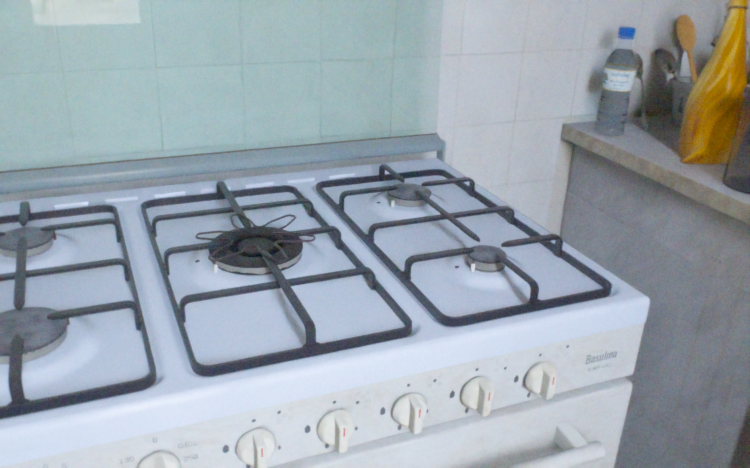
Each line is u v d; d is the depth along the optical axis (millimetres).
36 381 721
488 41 1481
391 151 1338
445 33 1435
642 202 1500
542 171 1676
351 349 785
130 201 1147
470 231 1015
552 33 1533
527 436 926
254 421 751
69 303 866
